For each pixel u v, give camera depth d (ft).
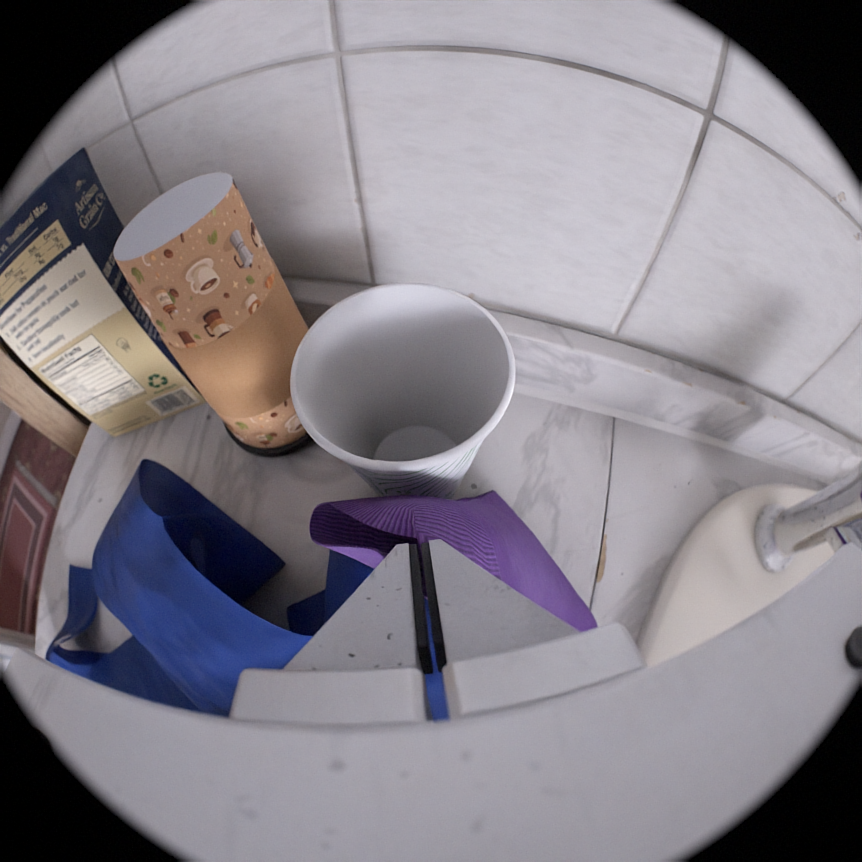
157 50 0.238
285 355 0.590
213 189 0.366
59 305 0.422
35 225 0.271
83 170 0.312
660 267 0.524
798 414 0.626
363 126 0.439
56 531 0.693
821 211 0.261
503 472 0.765
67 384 0.578
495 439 0.795
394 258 0.687
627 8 0.166
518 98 0.354
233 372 0.533
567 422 0.809
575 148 0.399
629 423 0.805
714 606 0.589
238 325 0.479
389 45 0.306
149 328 0.604
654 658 0.561
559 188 0.468
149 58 0.248
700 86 0.226
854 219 0.216
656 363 0.678
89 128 0.356
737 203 0.354
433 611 0.236
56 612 0.591
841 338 0.416
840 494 0.400
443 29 0.273
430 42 0.296
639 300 0.603
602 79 0.287
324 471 0.772
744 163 0.291
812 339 0.469
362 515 0.402
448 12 0.246
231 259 0.410
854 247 0.255
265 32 0.269
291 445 0.740
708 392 0.654
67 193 0.288
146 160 0.489
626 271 0.560
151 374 0.684
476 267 0.659
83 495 0.743
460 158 0.466
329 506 0.478
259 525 0.725
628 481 0.749
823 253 0.317
